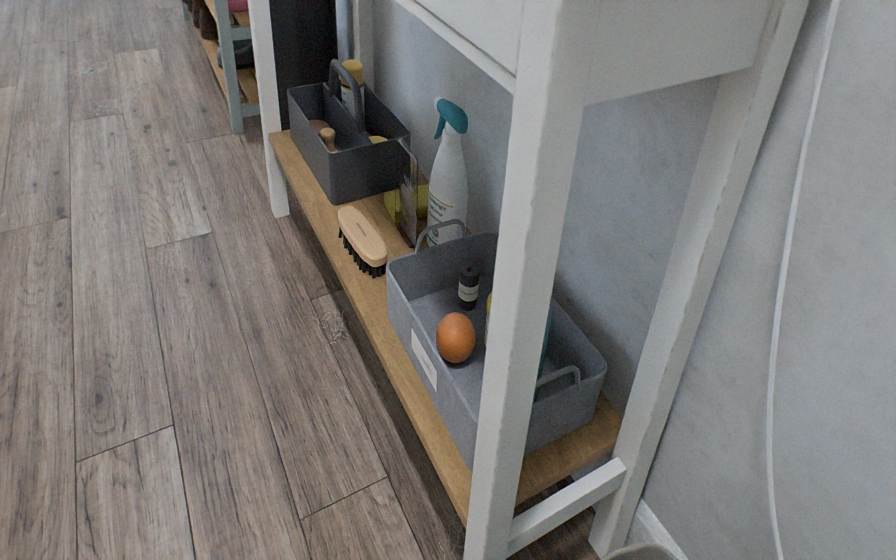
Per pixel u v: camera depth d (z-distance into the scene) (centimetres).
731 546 73.1
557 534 93.0
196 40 238.7
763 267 61.5
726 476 71.6
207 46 210.2
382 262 101.1
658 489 83.4
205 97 200.4
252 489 95.3
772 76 52.8
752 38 50.4
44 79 202.8
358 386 112.3
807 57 53.3
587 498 77.5
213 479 96.1
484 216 113.4
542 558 90.0
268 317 124.4
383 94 148.1
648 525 85.1
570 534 93.1
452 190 100.6
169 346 116.7
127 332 118.7
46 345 114.8
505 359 52.8
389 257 107.4
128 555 86.3
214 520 91.0
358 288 100.5
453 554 89.5
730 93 54.8
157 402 106.6
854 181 51.8
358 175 117.7
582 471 97.4
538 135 41.7
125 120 184.7
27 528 88.2
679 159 68.6
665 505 82.7
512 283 49.0
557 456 78.3
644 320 79.2
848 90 50.8
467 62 107.7
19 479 93.9
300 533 90.4
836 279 54.9
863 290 53.0
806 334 58.7
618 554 50.5
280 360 115.8
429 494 96.6
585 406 79.4
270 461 99.2
